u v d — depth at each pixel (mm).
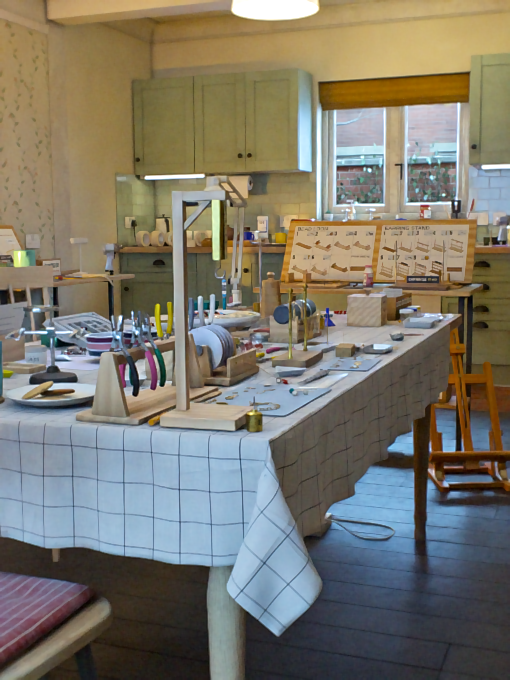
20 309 1972
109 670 2148
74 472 1349
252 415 1276
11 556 2903
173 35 6947
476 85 5920
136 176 6885
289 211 6803
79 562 2847
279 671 2135
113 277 5406
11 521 1401
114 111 6554
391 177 6620
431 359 2430
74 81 6044
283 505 1214
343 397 1584
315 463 1417
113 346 1371
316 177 6698
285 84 6381
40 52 5667
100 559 2871
